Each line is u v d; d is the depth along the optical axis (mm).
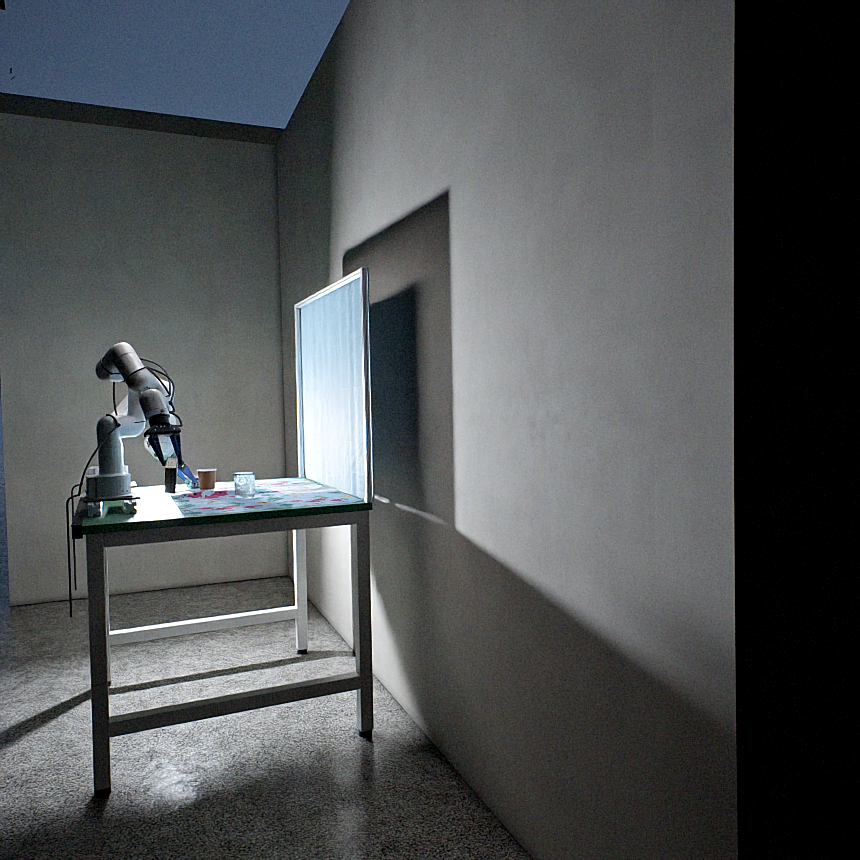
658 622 1398
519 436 1887
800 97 1236
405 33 2569
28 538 4454
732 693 1228
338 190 3480
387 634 2991
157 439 2348
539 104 1743
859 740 1333
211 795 2244
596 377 1560
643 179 1397
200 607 4314
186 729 2701
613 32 1470
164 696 3010
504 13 1891
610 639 1545
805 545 1271
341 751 2503
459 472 2254
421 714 2644
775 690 1254
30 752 2555
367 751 2499
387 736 2607
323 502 2593
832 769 1310
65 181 4474
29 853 1982
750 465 1219
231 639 3715
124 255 4608
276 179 4948
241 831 2053
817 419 1273
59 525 4514
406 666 2782
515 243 1874
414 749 2506
